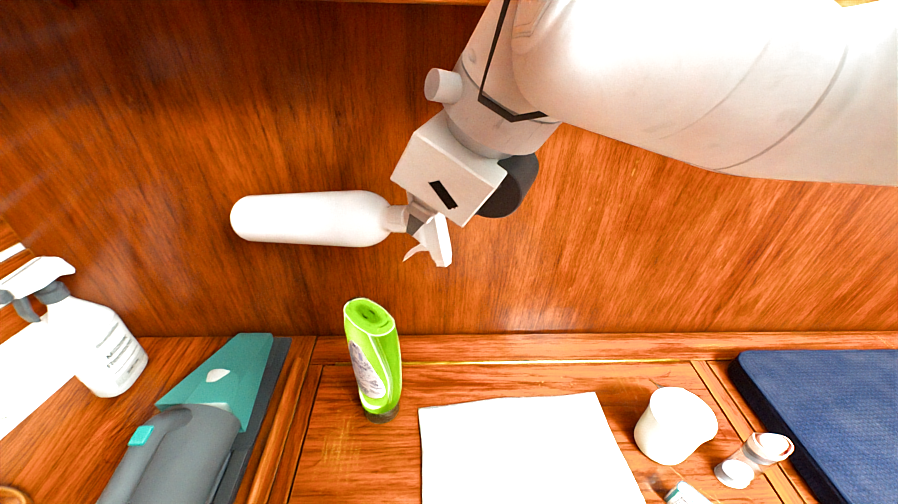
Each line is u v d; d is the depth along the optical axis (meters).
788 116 0.141
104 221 0.581
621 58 0.114
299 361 0.677
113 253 0.620
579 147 0.531
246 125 0.497
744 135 0.146
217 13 0.418
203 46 0.438
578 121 0.144
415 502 0.528
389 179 0.553
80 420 0.608
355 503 0.525
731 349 0.759
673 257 0.666
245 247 0.621
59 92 0.464
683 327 0.789
